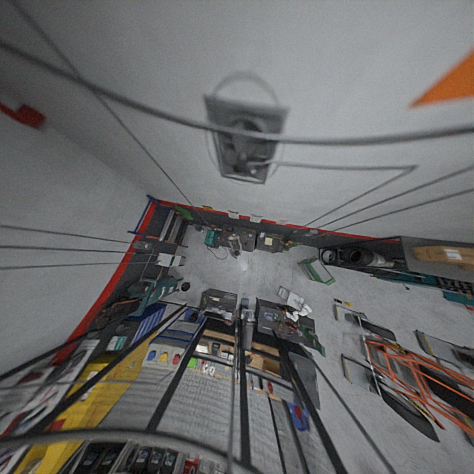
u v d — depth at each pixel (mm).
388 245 2863
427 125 937
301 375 2589
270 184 1556
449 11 672
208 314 2802
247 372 1964
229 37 721
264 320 2850
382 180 1294
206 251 4187
